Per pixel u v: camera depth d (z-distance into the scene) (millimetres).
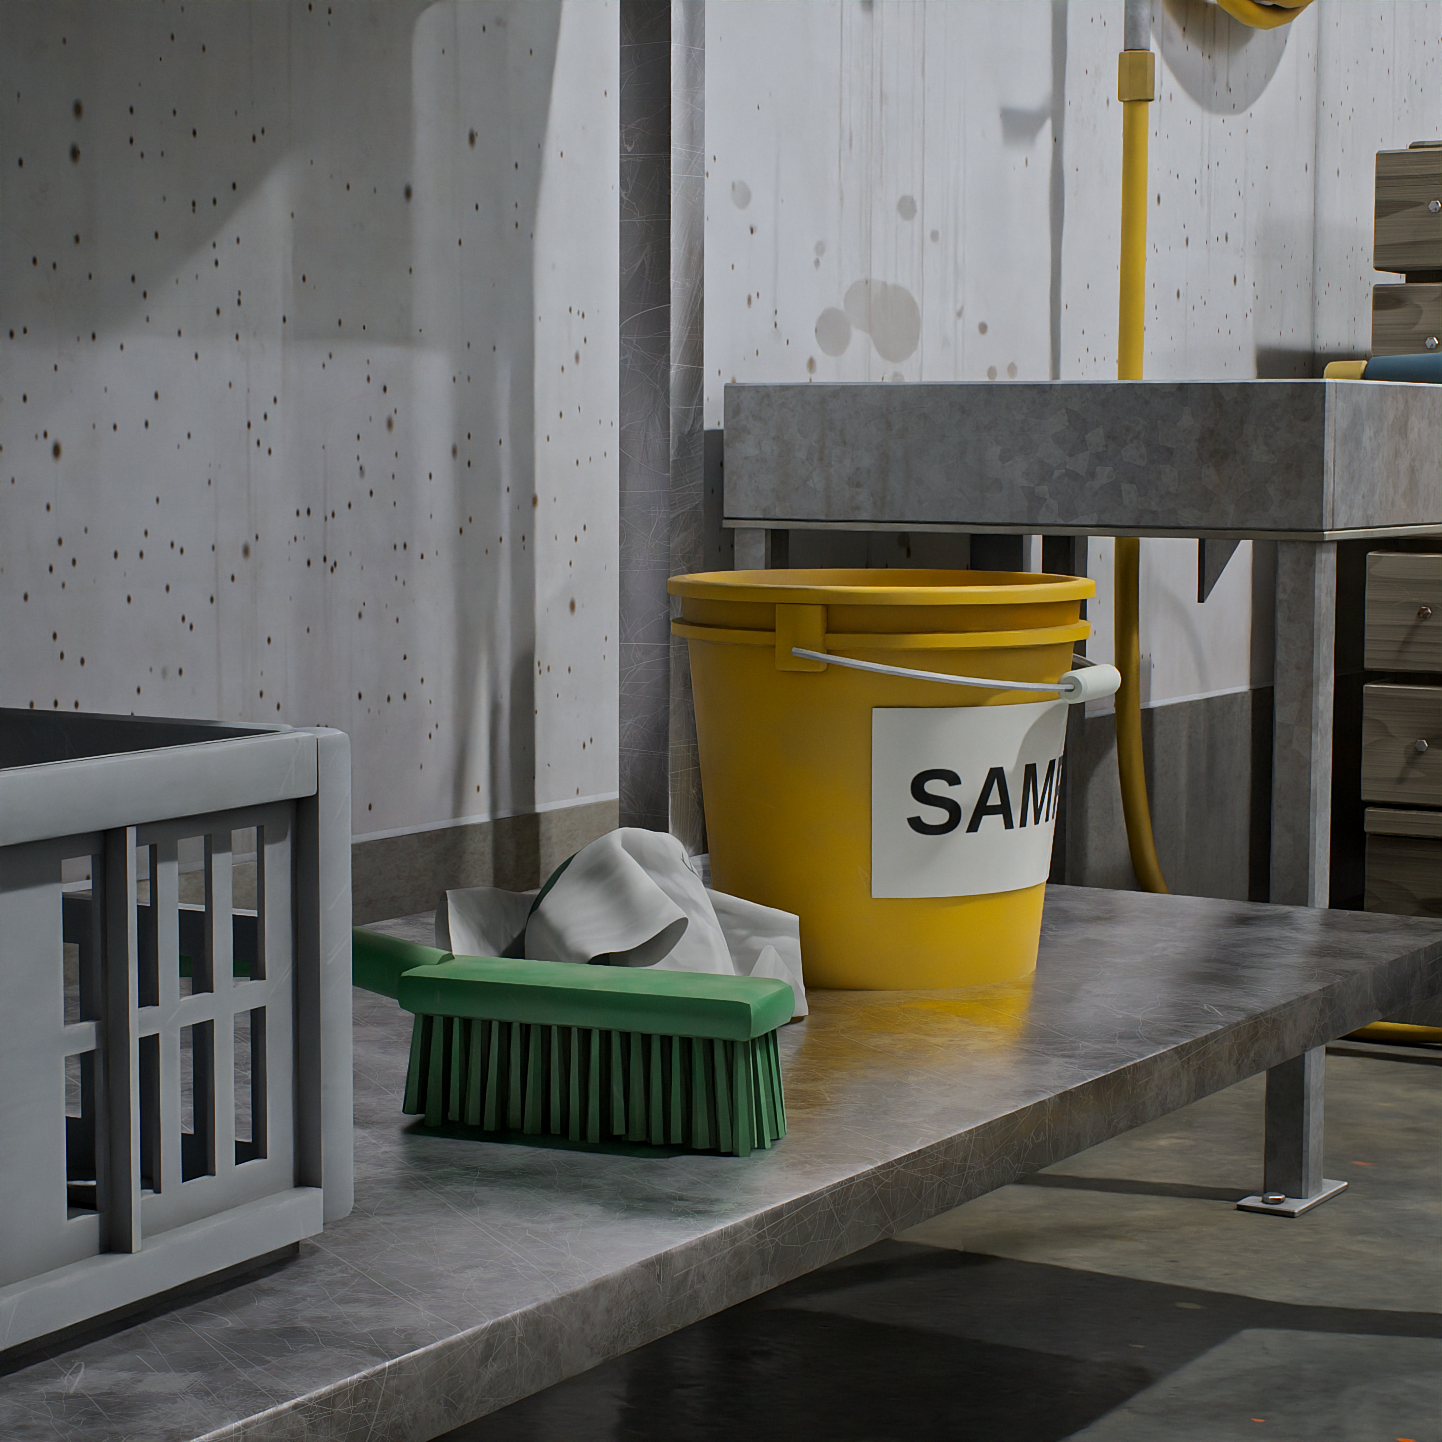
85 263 1632
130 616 1675
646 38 1894
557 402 2001
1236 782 2981
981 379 2498
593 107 2018
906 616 1441
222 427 1730
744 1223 1047
